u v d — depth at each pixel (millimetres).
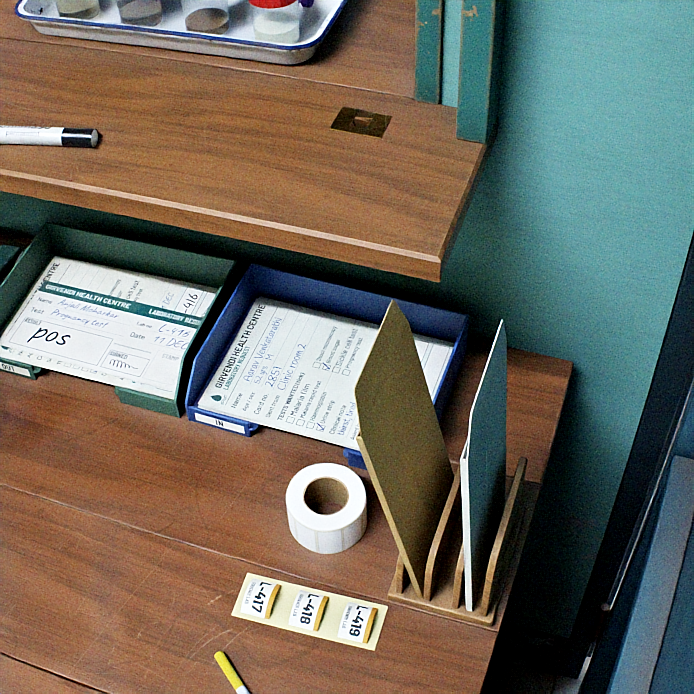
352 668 841
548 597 1440
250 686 833
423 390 829
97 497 956
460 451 978
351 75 915
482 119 828
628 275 959
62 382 1046
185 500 952
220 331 1027
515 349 1057
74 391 1038
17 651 855
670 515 992
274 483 962
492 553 798
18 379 1050
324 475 918
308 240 791
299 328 1060
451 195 807
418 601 869
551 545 1338
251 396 1005
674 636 831
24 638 863
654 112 820
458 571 816
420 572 856
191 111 888
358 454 953
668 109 813
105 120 886
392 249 772
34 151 863
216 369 1033
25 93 920
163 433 1002
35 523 939
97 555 916
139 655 852
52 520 941
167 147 857
